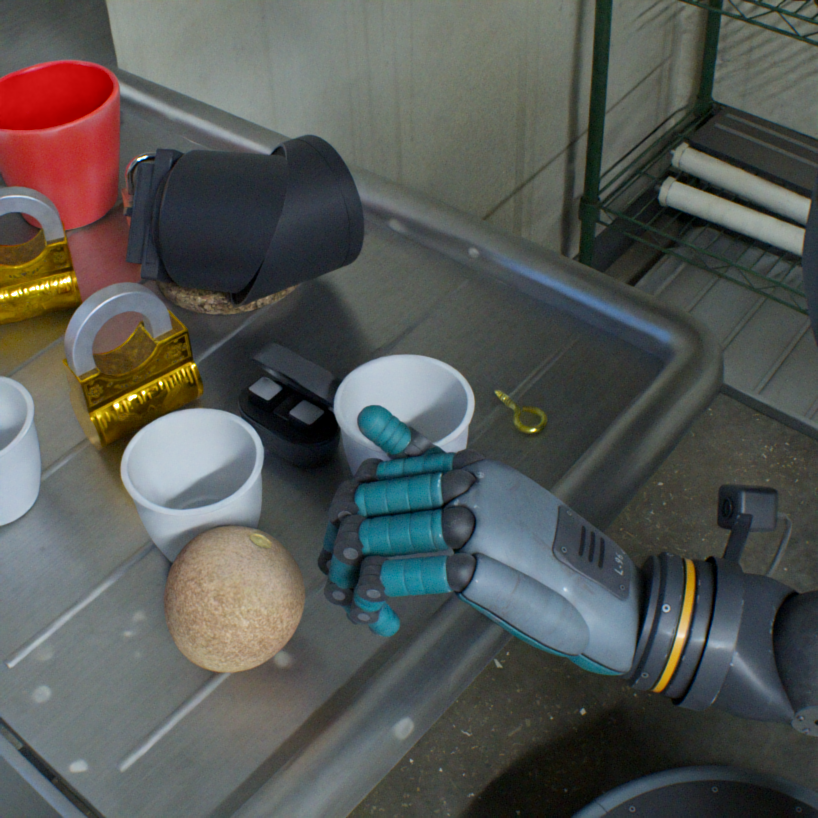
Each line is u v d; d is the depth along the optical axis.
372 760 0.523
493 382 0.718
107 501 0.676
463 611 0.571
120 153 0.956
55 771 0.550
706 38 1.971
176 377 0.704
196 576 0.544
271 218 0.708
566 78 1.780
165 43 1.141
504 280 0.784
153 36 1.125
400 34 1.418
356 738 0.525
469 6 1.503
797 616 0.463
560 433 0.681
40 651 0.602
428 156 1.578
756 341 2.001
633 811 1.179
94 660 0.596
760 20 1.915
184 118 0.957
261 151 0.907
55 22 0.969
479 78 1.593
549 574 0.464
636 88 1.986
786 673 0.456
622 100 1.963
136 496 0.594
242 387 0.736
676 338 0.705
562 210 1.956
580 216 1.867
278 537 0.645
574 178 1.942
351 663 0.580
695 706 0.467
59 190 0.845
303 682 0.575
